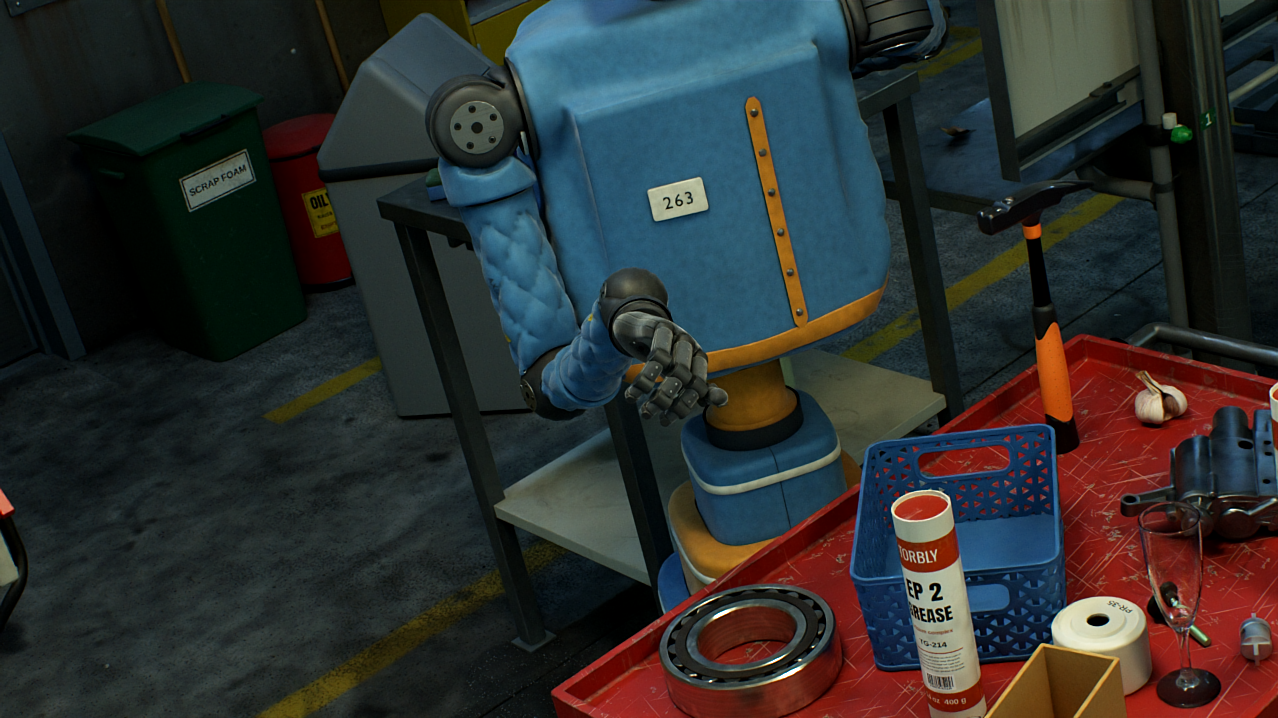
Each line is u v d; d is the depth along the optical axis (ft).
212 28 17.225
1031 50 10.271
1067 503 6.889
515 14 17.586
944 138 11.555
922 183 10.331
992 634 6.092
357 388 15.117
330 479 13.805
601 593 11.644
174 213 15.517
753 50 7.240
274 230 16.189
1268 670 5.805
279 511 13.533
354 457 14.038
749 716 6.126
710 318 7.493
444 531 12.756
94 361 16.872
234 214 15.890
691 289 7.456
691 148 7.253
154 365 16.478
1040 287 6.928
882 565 6.683
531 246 7.321
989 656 6.137
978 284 14.333
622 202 7.302
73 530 13.978
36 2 16.098
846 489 8.229
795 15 7.294
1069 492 6.951
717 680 6.155
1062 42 10.423
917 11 7.353
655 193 7.291
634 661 6.562
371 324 14.039
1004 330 13.573
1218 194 11.086
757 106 7.237
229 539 13.321
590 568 11.931
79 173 16.707
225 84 16.143
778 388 8.089
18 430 15.867
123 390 16.134
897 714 6.022
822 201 7.481
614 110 7.125
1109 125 11.166
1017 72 10.235
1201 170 10.939
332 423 14.642
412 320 13.914
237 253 15.997
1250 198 14.635
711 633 6.468
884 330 13.991
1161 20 10.670
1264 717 5.531
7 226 16.631
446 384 10.553
